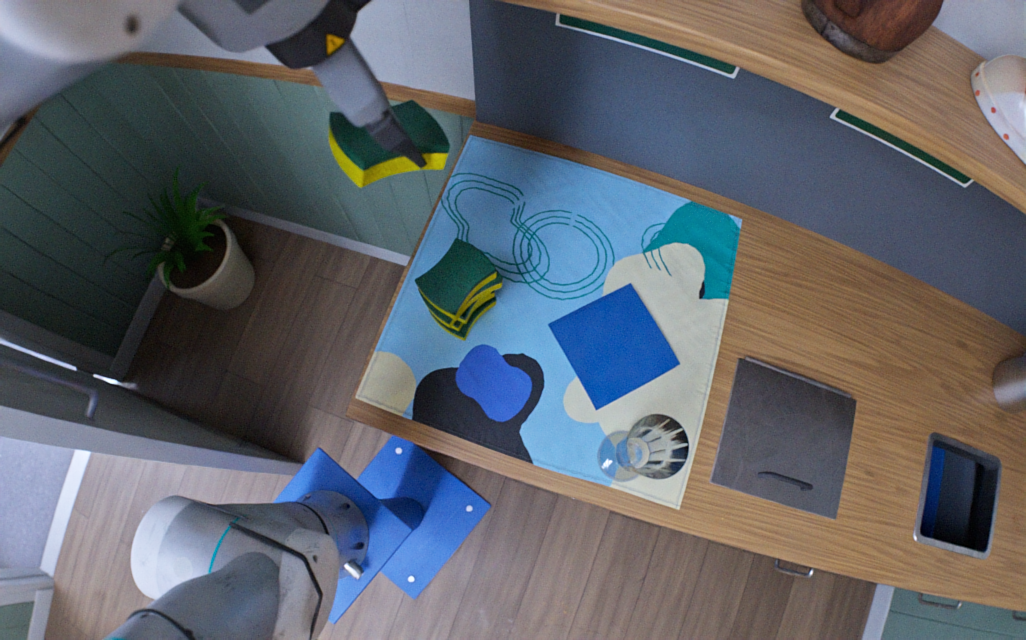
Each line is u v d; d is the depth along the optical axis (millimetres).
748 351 769
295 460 1641
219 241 1603
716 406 747
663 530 1553
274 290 1815
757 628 1445
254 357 1744
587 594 1504
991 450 702
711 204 845
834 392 738
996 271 662
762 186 780
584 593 1506
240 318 1788
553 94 768
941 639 1047
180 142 1411
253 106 1107
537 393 759
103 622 1469
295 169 1369
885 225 721
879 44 337
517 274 812
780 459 711
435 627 1485
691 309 790
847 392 745
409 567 1528
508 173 866
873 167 627
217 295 1640
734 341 774
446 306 626
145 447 825
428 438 744
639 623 1471
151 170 1551
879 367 755
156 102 1201
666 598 1491
